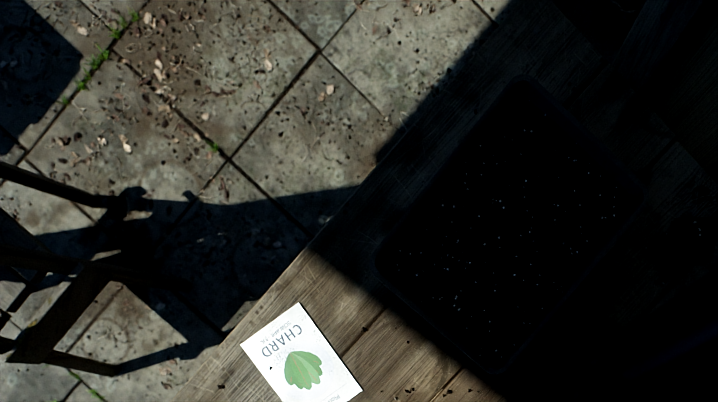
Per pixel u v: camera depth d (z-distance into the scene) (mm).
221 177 1025
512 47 272
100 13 980
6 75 991
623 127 279
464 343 253
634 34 319
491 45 272
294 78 1006
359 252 285
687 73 337
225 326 1067
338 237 284
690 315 123
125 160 1017
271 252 1048
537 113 239
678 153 282
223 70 999
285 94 1007
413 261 246
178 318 1061
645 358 135
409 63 1006
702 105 349
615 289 292
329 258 285
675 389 135
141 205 1029
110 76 997
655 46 314
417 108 1017
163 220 1034
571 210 245
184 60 995
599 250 244
